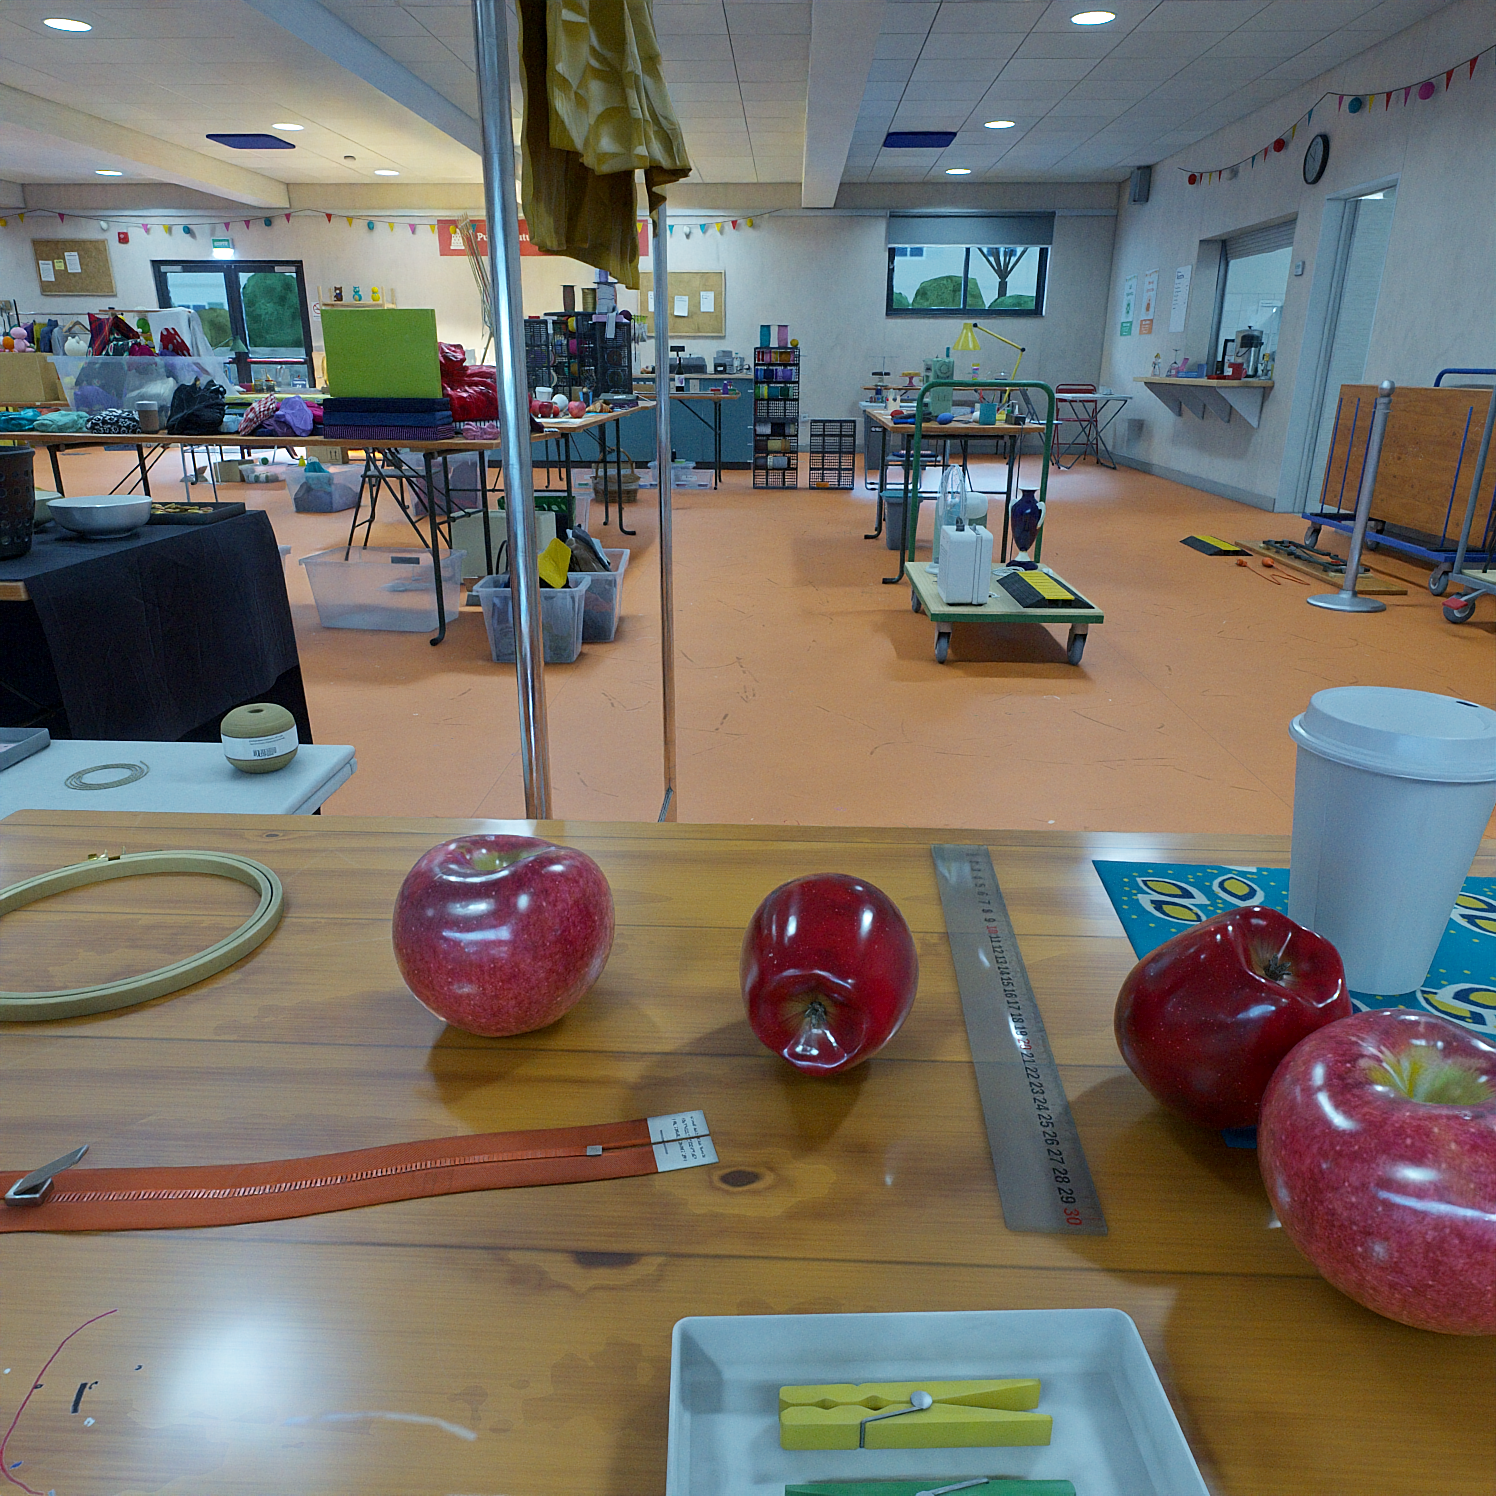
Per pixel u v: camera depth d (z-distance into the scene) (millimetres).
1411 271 6301
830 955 414
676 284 12492
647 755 3042
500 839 486
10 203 12269
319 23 6059
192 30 6583
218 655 1883
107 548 1661
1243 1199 384
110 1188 386
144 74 7613
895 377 12742
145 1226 369
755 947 436
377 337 3893
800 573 5651
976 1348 314
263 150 10384
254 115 8885
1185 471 9851
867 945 420
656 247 1861
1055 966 532
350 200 12352
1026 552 4572
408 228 12424
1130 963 535
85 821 692
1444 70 6015
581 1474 288
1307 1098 332
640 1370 318
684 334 12659
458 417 4083
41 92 8147
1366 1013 350
